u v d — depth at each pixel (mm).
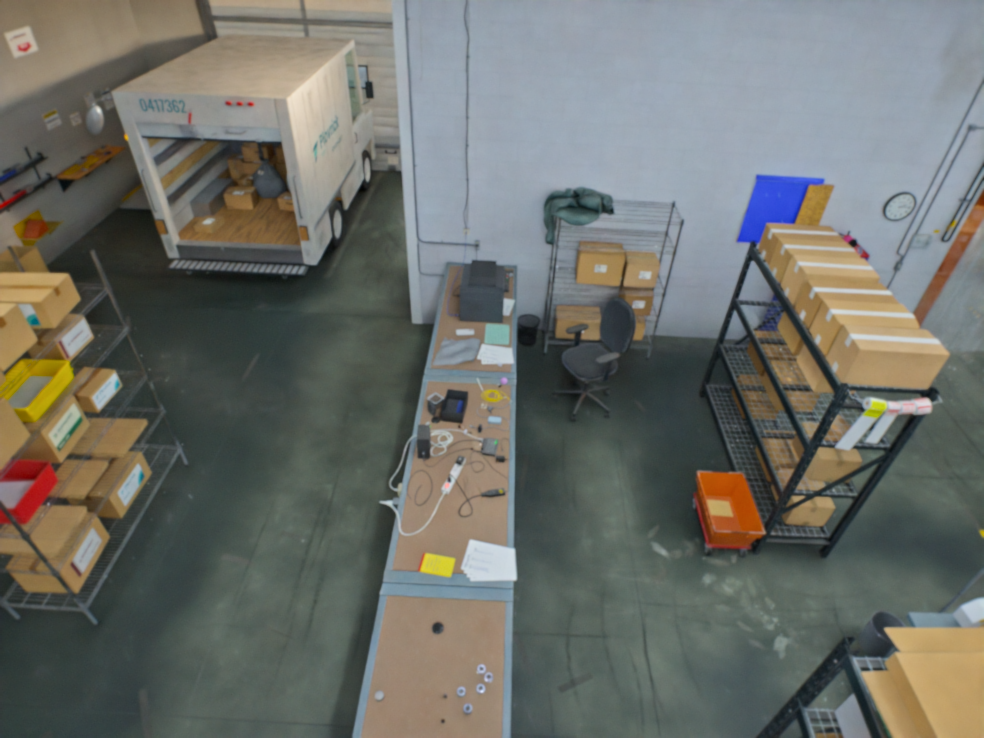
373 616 4262
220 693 3809
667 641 4204
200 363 6365
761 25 5000
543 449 5599
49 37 7600
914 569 4732
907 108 5380
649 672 4032
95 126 6298
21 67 7187
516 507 5066
